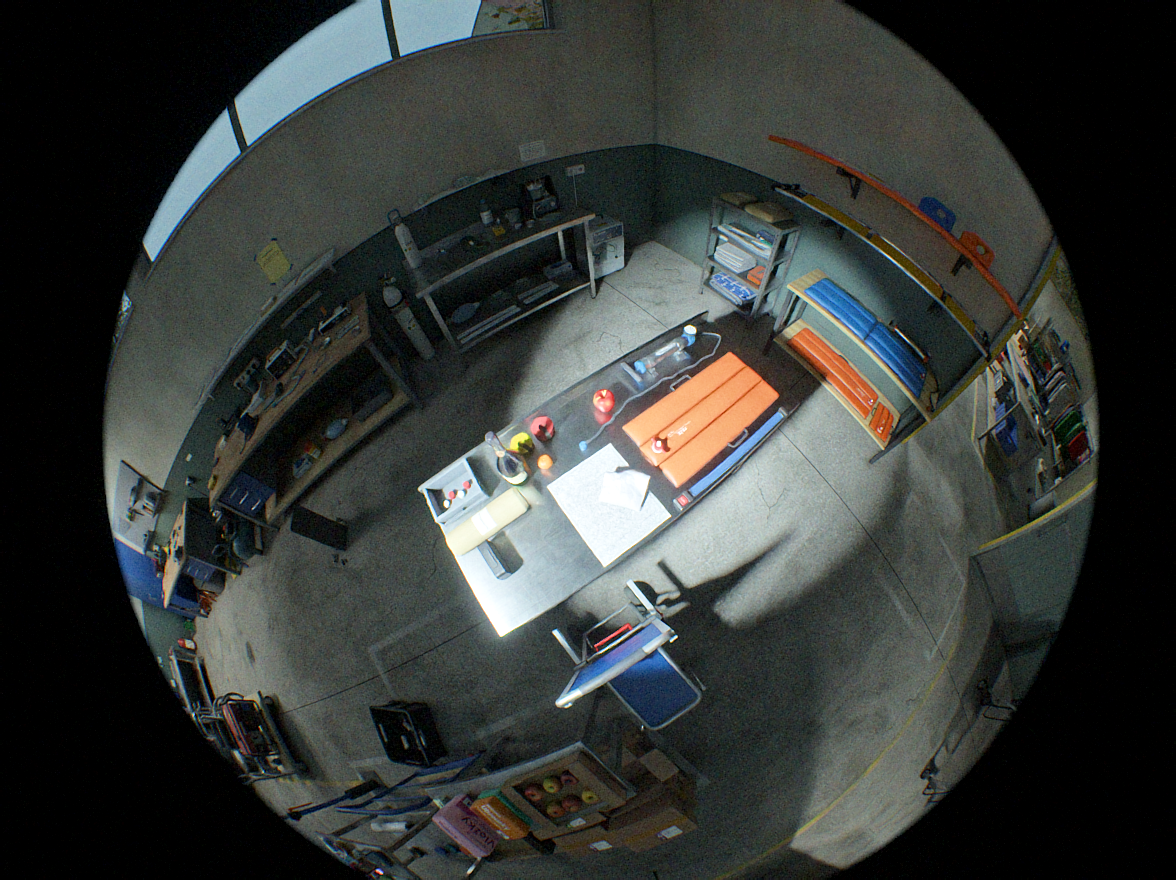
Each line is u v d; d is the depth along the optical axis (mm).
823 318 2049
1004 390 1536
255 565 1591
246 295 988
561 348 2439
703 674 1324
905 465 1744
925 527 1477
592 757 627
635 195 2588
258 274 984
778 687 1207
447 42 589
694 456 1058
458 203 1763
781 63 672
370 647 1397
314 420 2134
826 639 1294
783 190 1303
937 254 852
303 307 1452
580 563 940
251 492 1374
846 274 1618
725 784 901
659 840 481
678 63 1172
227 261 690
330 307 1645
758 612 1458
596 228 2351
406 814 572
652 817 579
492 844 302
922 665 948
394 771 890
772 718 1106
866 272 1453
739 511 1755
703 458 1054
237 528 1402
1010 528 1117
